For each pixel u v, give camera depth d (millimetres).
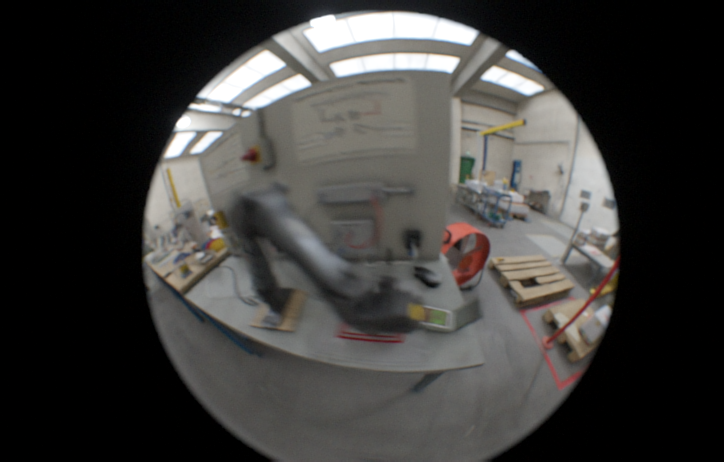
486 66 1944
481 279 1616
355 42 1945
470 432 404
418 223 577
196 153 4844
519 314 1079
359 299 222
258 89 2903
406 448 395
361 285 238
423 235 602
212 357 705
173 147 2518
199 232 820
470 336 328
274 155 461
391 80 305
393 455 362
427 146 423
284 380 748
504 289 1409
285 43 1169
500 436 309
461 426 455
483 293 1421
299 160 472
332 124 400
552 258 1738
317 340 350
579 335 523
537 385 482
